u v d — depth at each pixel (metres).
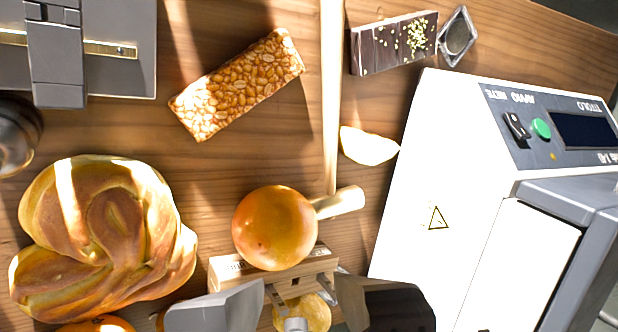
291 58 0.315
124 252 0.271
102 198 0.252
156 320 0.344
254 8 0.298
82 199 0.245
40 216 0.241
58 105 0.196
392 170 0.456
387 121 0.419
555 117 0.401
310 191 0.402
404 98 0.419
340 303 0.223
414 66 0.408
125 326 0.310
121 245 0.267
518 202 0.315
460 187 0.359
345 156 0.397
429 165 0.392
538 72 0.531
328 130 0.361
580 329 0.302
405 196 0.425
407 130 0.418
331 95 0.344
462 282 0.361
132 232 0.268
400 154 0.429
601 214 0.259
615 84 0.666
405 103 0.423
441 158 0.378
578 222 0.272
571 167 0.370
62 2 0.181
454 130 0.362
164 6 0.266
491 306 0.335
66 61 0.190
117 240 0.264
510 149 0.328
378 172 0.444
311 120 0.367
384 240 0.460
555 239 0.285
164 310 0.347
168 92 0.290
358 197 0.404
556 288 0.292
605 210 0.263
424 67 0.416
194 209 0.340
